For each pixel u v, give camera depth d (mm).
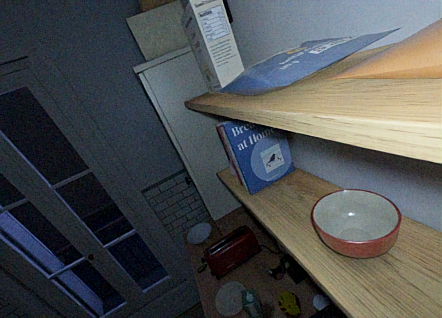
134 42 1430
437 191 333
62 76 1336
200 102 560
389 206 354
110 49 1397
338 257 379
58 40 1302
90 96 1432
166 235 1904
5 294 1597
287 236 463
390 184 401
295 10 408
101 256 1792
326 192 535
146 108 1570
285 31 457
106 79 1436
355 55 318
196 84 822
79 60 1360
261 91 282
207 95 654
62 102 1386
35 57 1285
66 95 1380
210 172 949
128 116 1544
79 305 1879
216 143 920
